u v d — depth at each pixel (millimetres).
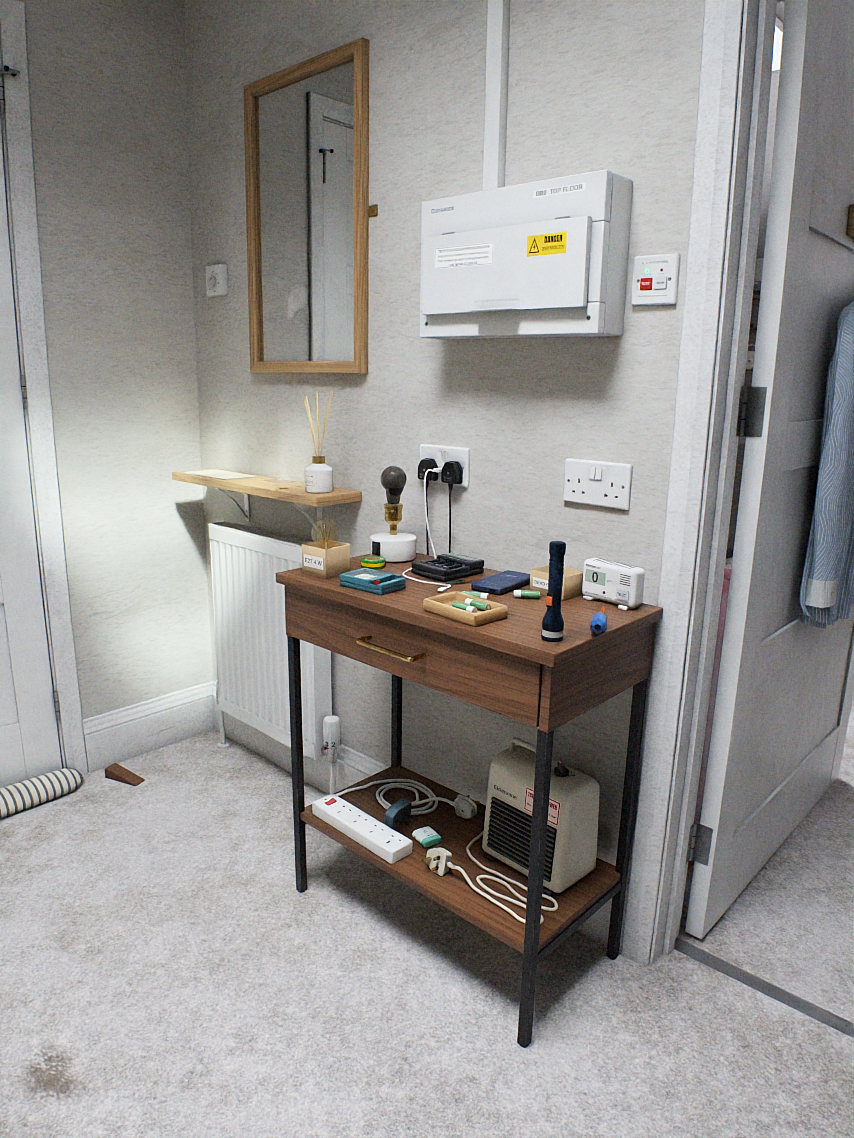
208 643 2618
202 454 2460
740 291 1308
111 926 1697
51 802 2189
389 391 1853
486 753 1840
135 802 2205
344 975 1576
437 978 1573
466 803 1752
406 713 2008
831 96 1388
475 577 1633
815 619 1717
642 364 1407
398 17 1641
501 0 1438
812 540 1670
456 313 1561
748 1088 1315
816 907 1794
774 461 1453
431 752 1969
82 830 2059
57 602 2195
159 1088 1300
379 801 1824
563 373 1523
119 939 1658
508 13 1454
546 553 1625
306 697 2136
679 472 1375
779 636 1669
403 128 1686
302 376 2062
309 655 2096
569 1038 1426
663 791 1516
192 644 2573
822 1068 1352
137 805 2189
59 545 2170
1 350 1982
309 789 2301
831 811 2209
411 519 1876
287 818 2146
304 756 2327
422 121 1647
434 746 1958
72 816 2123
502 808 1568
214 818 2136
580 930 1711
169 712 2533
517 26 1453
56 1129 1213
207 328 2325
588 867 1545
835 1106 1274
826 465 1587
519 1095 1305
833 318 1596
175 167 2226
